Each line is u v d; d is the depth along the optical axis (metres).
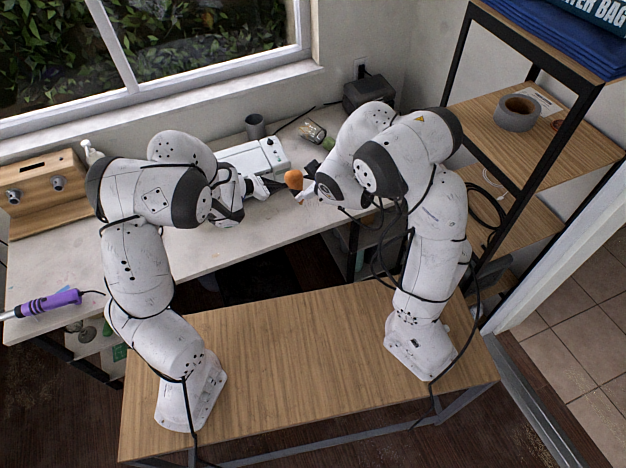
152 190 0.646
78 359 1.487
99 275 1.324
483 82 1.420
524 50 0.803
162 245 0.691
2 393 1.835
